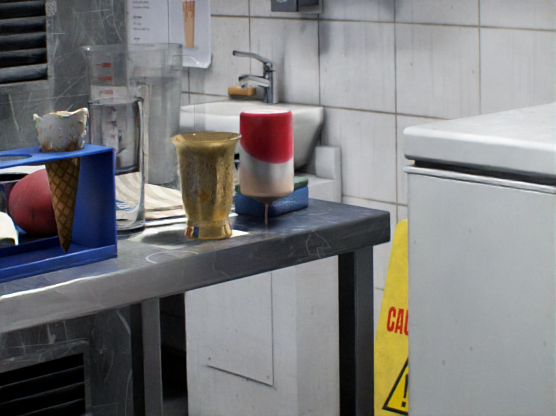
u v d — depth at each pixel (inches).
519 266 108.20
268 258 70.12
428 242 115.22
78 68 89.68
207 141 71.87
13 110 86.72
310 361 158.77
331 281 160.00
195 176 69.40
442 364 115.22
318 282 158.66
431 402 116.52
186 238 70.42
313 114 158.99
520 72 139.43
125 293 64.50
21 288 61.46
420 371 117.17
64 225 66.57
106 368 92.98
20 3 85.64
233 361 165.54
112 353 93.22
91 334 91.99
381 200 155.72
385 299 140.59
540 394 107.66
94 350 92.23
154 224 73.17
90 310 63.28
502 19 140.51
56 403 90.42
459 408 114.21
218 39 174.12
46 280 62.79
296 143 159.28
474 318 112.17
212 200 69.53
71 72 89.35
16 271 62.97
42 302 61.55
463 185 111.81
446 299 114.27
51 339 89.94
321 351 159.80
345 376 76.55
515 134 110.24
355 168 158.32
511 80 140.40
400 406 137.60
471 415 113.28
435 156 113.58
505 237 109.01
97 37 90.58
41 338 89.43
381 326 140.53
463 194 111.90
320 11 159.64
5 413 87.89
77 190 68.57
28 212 70.61
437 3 146.87
